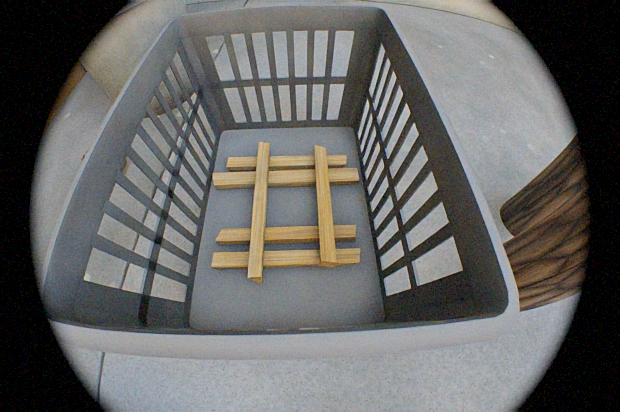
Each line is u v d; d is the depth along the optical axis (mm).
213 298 339
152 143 265
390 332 124
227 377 296
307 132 489
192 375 295
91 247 178
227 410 278
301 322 324
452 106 542
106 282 349
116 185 434
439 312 198
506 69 643
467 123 516
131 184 230
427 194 426
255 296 341
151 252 256
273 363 305
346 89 422
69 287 153
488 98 564
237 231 365
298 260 350
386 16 299
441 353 309
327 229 348
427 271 362
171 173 305
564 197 282
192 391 286
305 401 285
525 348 305
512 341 311
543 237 212
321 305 336
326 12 316
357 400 285
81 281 164
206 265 361
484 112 537
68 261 155
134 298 223
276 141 477
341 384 294
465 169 174
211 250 372
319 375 299
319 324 321
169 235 387
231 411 278
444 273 360
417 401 282
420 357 307
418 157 466
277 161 433
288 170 422
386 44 305
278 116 465
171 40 299
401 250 377
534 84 620
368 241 378
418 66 237
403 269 363
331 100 542
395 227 396
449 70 616
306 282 350
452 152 185
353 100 441
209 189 417
